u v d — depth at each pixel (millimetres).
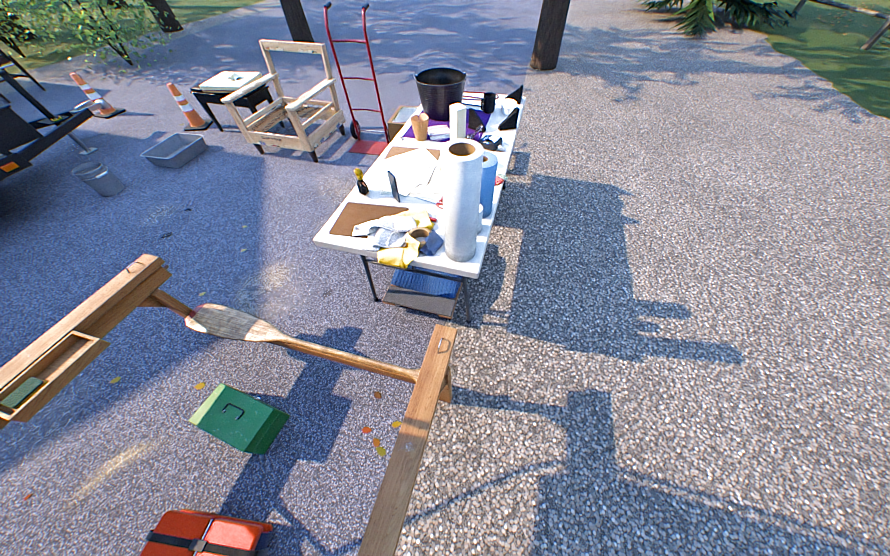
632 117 3528
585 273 2027
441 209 1342
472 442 1390
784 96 3866
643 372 1590
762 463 1325
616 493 1263
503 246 2198
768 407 1472
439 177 1497
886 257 2088
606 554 1144
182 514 1147
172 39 5994
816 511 1218
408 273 1795
